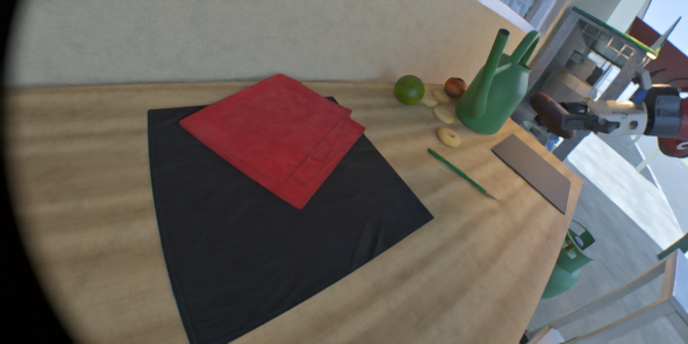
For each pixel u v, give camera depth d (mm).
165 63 320
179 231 186
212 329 142
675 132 348
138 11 255
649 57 944
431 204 362
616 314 1142
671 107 345
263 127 333
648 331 1081
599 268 1462
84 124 203
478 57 936
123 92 265
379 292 227
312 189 294
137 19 260
